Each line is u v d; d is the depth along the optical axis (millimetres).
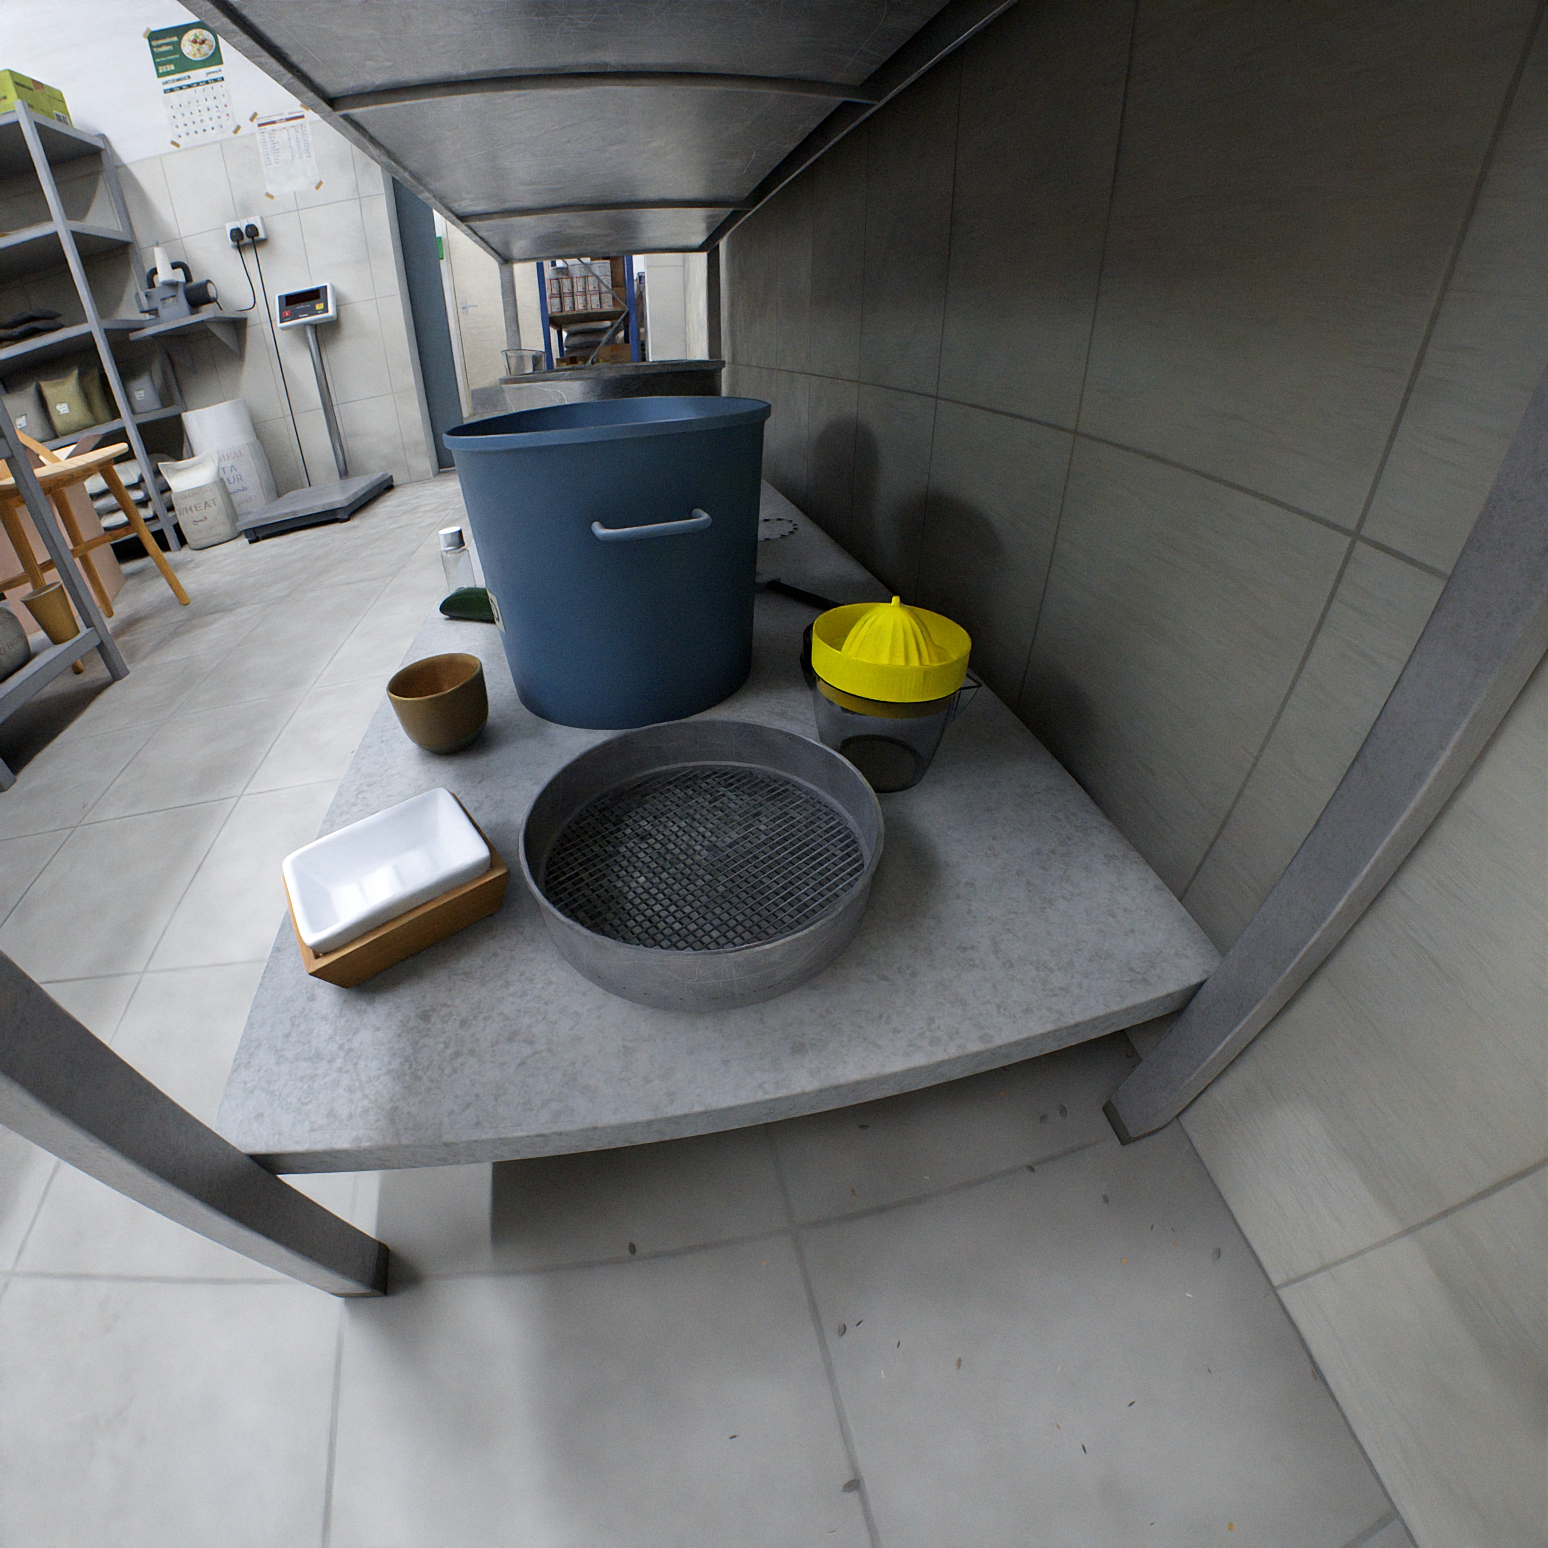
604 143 560
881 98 432
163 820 688
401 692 488
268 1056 289
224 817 692
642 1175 403
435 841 388
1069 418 424
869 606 458
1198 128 232
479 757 501
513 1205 381
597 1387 297
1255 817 334
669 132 540
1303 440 250
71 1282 288
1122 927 363
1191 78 221
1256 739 326
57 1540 181
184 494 1784
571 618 458
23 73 1043
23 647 835
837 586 785
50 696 1023
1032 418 468
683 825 437
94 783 758
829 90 425
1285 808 311
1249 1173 343
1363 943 266
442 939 358
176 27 1123
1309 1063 301
